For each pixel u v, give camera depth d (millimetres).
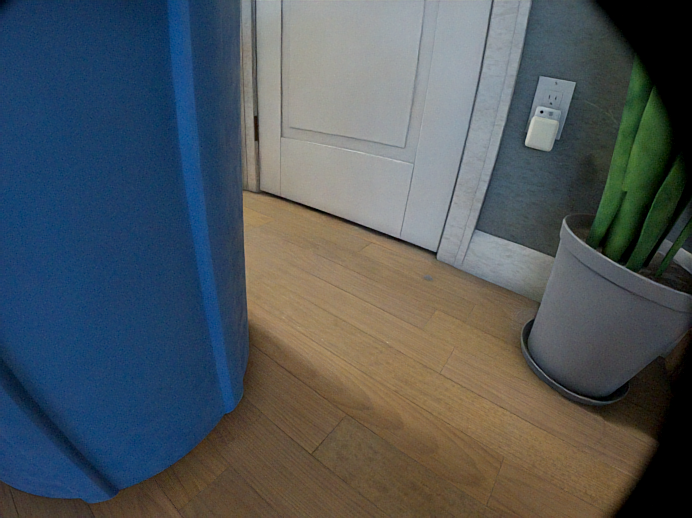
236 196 328
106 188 176
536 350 501
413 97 703
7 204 139
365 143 844
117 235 194
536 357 501
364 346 555
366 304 656
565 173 546
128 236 201
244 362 460
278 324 599
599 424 396
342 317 620
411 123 735
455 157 693
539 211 610
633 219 342
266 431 413
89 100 148
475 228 727
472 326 600
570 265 407
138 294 225
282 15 831
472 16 536
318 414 438
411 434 410
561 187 561
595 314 373
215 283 283
